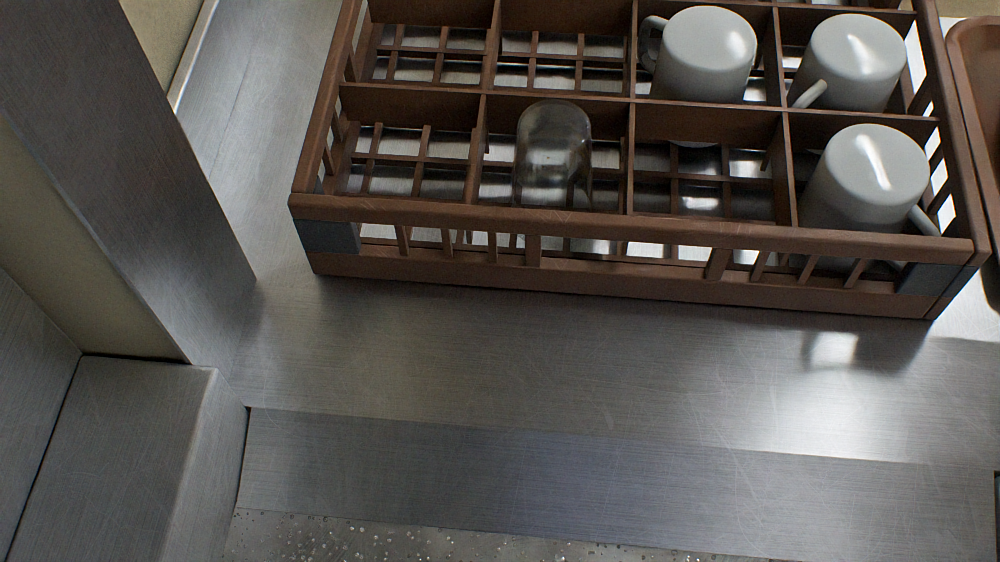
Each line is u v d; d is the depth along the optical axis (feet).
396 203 2.092
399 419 2.161
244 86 2.746
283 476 2.144
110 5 1.530
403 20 2.645
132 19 2.152
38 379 1.836
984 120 2.584
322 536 2.097
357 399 2.191
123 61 1.590
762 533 2.050
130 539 1.776
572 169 2.489
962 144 2.138
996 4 7.021
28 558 1.761
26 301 1.774
